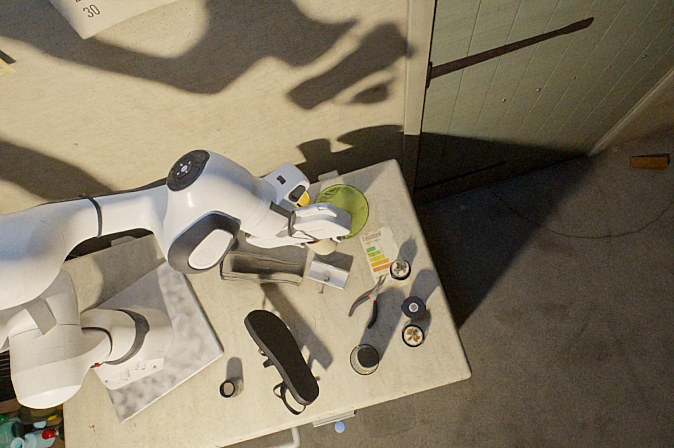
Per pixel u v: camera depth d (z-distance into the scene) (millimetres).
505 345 1767
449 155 1510
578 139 1719
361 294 1057
